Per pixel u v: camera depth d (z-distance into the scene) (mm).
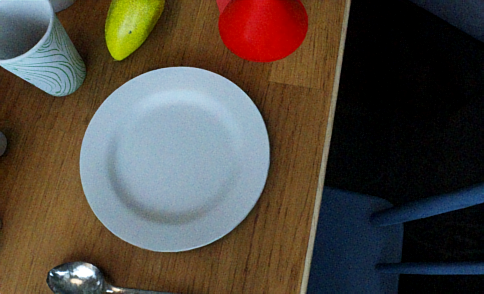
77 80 475
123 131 460
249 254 424
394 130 1222
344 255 693
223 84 460
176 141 455
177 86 465
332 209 715
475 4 877
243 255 424
